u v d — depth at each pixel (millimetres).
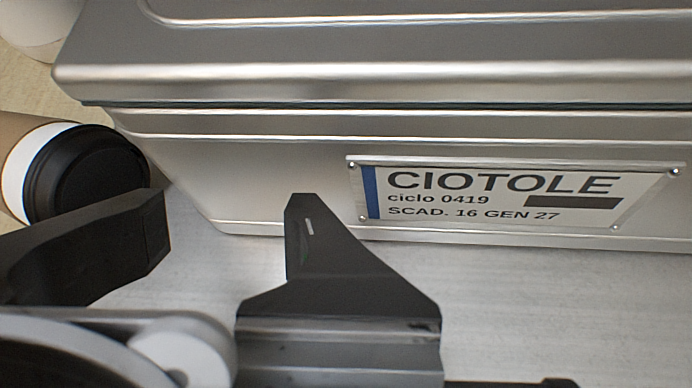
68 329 59
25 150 209
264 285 232
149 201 150
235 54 131
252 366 77
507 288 219
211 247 246
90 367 56
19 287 106
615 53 117
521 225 196
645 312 208
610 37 119
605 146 140
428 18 128
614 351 201
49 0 283
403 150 154
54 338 57
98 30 142
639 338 203
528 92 123
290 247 141
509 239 216
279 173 177
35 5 280
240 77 129
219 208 213
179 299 233
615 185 159
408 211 192
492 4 130
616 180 155
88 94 141
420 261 230
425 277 226
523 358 203
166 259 245
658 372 195
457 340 210
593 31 121
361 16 131
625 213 178
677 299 209
